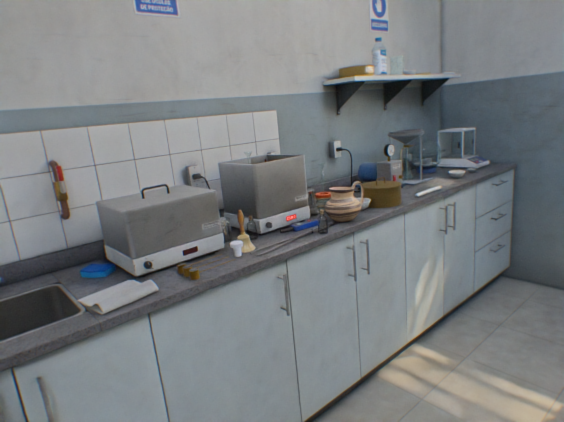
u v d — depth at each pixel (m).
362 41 2.552
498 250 2.929
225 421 1.460
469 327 2.542
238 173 1.749
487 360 2.212
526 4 2.677
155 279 1.369
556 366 2.113
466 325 2.567
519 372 2.094
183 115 1.826
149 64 1.698
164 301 1.221
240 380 1.483
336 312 1.799
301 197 1.859
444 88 3.215
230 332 1.425
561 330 2.421
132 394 1.212
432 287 2.350
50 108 1.483
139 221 1.354
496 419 1.807
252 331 1.491
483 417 1.825
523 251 3.047
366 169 2.478
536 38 2.678
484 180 2.583
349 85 2.371
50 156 1.493
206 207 1.515
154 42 1.700
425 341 2.438
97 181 1.611
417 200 2.114
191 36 1.804
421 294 2.276
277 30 2.109
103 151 1.612
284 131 2.225
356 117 2.605
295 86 2.237
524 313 2.643
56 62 1.477
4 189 1.413
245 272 1.410
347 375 1.912
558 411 1.819
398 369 2.206
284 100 2.198
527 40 2.719
